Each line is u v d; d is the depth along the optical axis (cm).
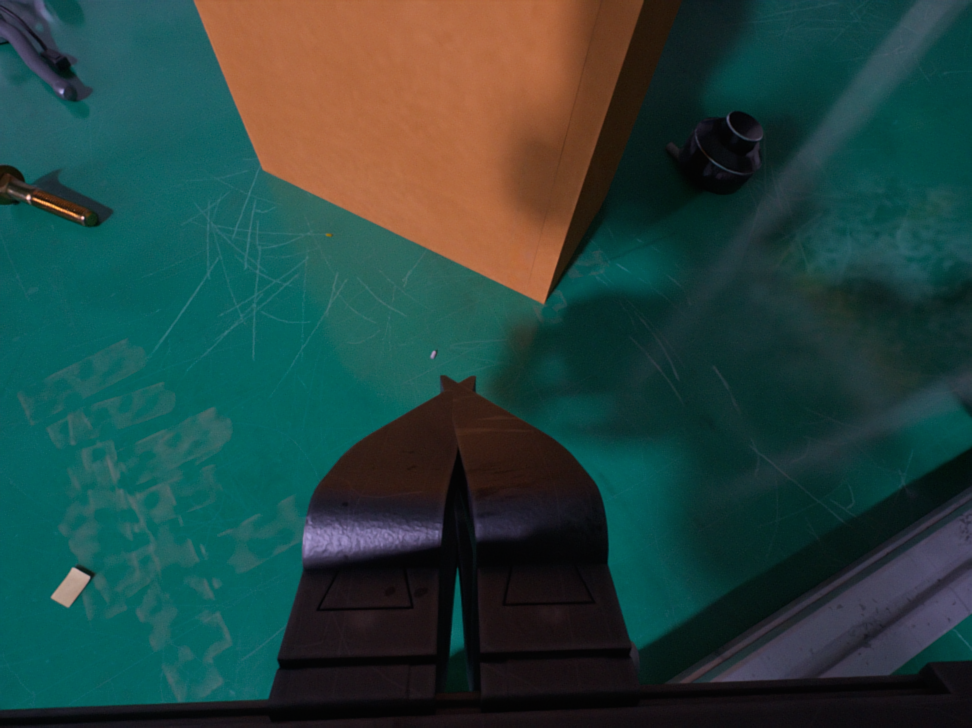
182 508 22.5
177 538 21.9
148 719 5.8
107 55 35.5
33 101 32.9
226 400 24.9
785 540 24.1
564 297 29.4
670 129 37.0
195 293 27.5
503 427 10.0
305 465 23.8
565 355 27.7
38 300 26.5
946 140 39.2
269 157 30.4
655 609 22.2
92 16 37.3
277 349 26.4
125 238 28.7
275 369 25.8
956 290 32.2
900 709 5.9
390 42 19.7
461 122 21.2
